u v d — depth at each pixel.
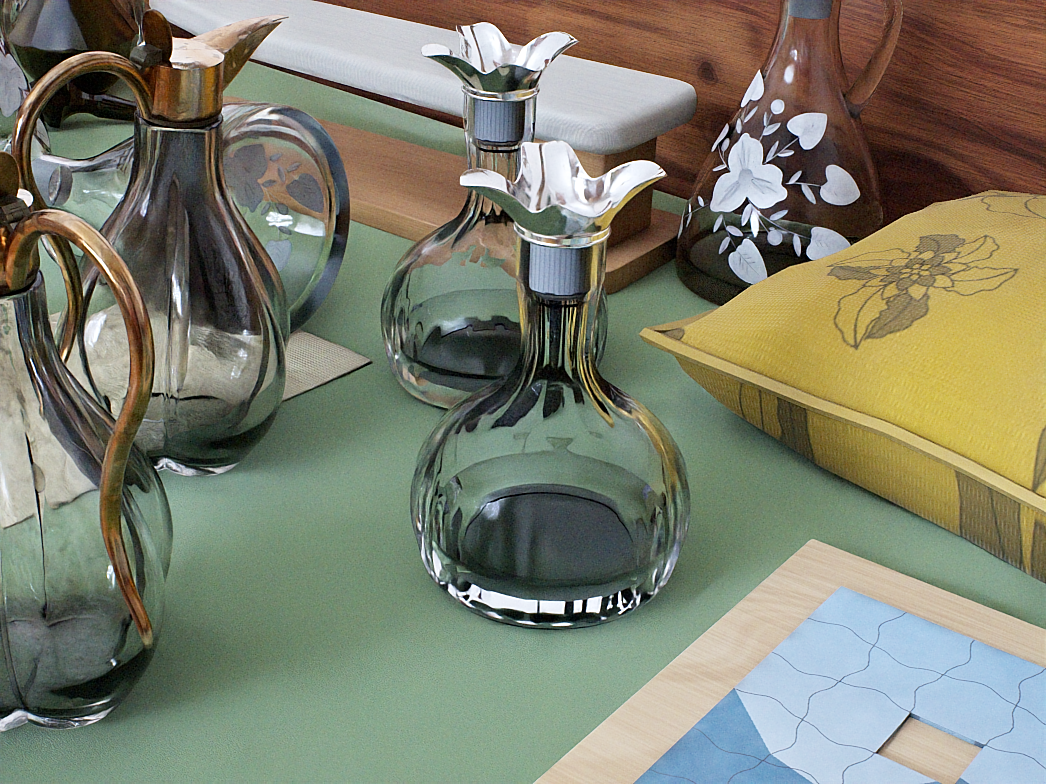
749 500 0.770
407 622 0.675
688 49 1.118
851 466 0.771
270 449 0.799
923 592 0.695
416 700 0.630
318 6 1.130
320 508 0.752
